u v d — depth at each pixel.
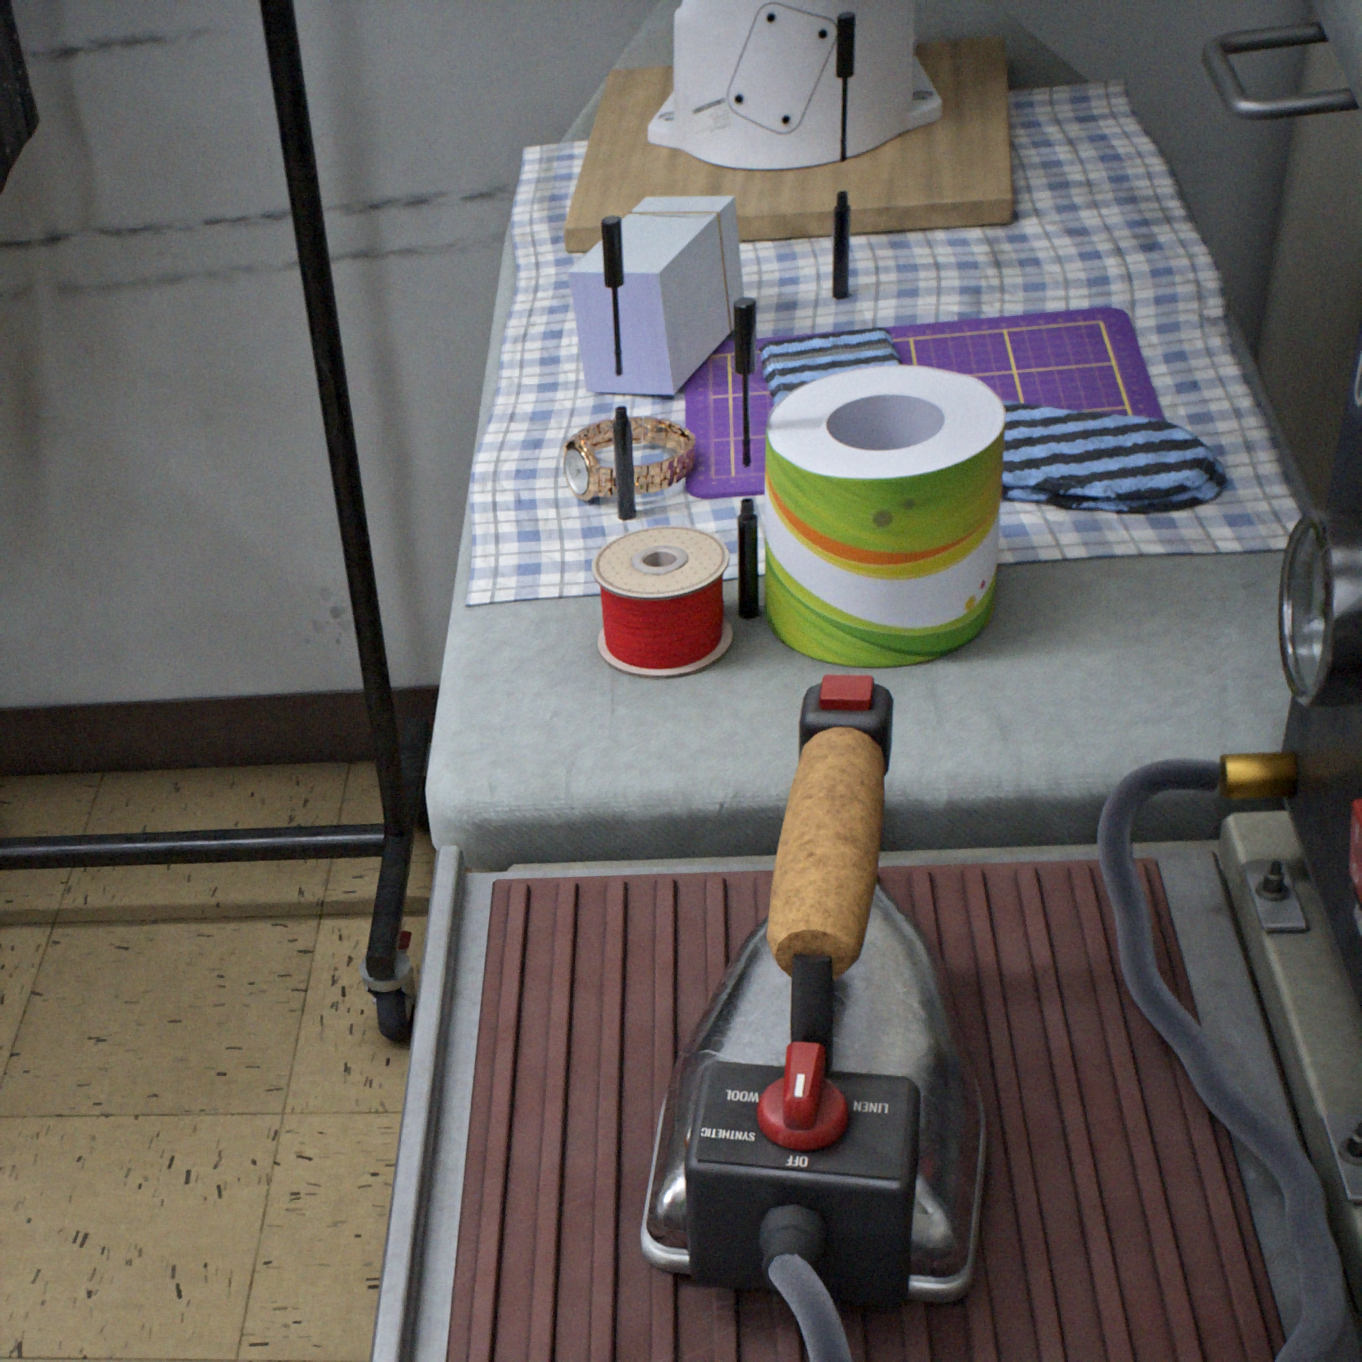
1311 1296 0.693
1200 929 0.871
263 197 2.133
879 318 1.258
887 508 0.945
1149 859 0.899
